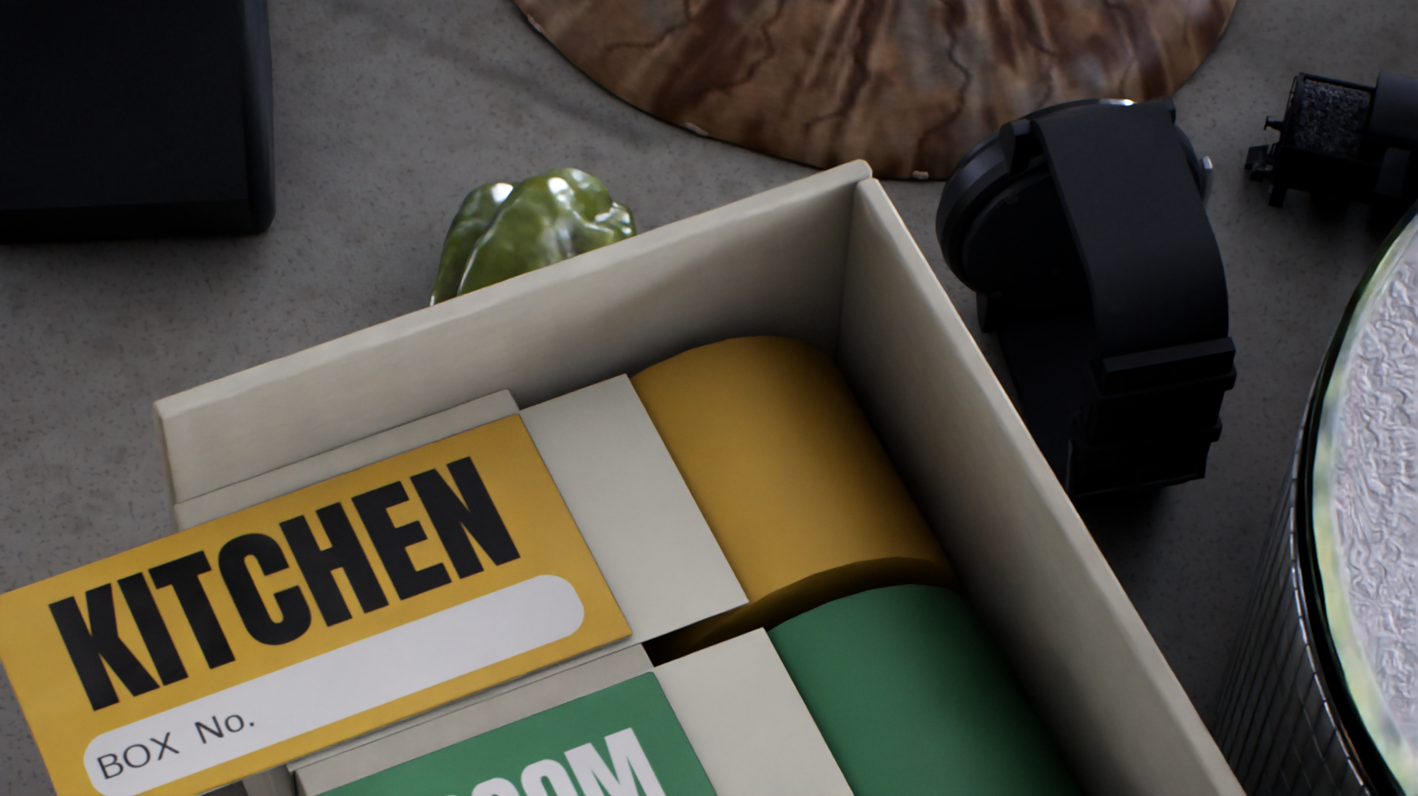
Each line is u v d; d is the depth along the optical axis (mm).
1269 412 656
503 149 684
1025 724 562
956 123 677
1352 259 673
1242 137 687
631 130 686
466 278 627
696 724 552
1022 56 678
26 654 555
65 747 547
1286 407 657
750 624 569
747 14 682
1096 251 595
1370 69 695
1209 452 652
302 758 549
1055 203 627
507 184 645
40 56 642
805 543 567
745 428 577
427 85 691
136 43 642
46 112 646
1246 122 688
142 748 547
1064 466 646
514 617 559
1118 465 620
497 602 560
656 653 573
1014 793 549
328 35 697
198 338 662
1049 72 679
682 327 589
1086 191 601
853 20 679
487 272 626
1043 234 635
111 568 563
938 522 595
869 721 552
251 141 650
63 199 651
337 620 559
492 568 563
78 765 546
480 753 547
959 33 678
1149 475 632
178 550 564
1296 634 538
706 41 682
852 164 575
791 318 600
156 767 546
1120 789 559
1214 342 597
